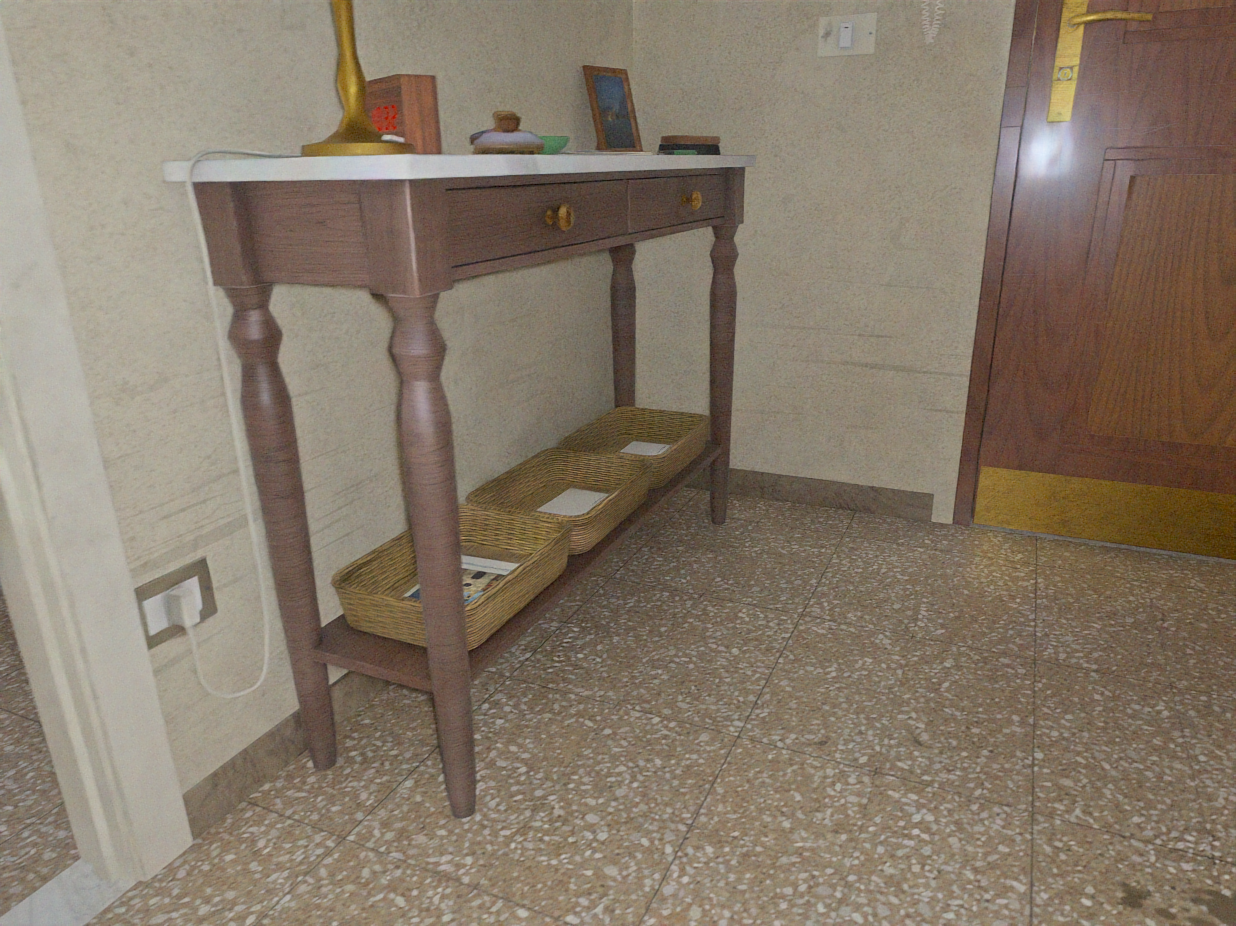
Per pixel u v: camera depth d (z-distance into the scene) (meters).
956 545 1.905
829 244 1.933
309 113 1.135
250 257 0.975
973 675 1.426
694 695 1.387
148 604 0.999
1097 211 1.696
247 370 1.028
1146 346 1.735
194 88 0.978
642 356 2.214
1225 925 0.956
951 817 1.120
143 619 0.997
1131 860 1.046
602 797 1.167
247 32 1.033
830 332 1.994
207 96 0.995
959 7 1.689
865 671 1.443
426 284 0.887
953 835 1.090
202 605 1.069
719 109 1.941
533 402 1.767
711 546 1.923
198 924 0.982
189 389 1.022
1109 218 1.697
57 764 1.028
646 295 2.157
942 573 1.778
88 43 0.865
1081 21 1.564
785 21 1.827
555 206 1.145
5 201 0.803
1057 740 1.263
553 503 1.621
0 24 0.781
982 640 1.528
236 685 1.145
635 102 2.016
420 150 1.099
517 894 1.014
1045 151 1.706
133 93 0.914
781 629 1.577
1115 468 1.834
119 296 0.928
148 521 0.995
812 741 1.271
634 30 1.965
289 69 1.097
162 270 0.971
